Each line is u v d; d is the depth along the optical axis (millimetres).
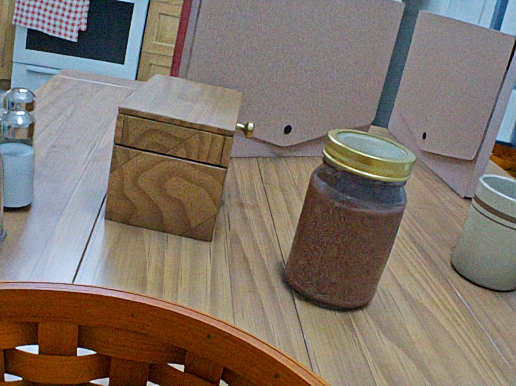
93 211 491
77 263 407
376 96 814
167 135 453
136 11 3016
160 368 257
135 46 3092
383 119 3693
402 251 561
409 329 425
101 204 508
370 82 795
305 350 373
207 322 240
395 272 513
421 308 459
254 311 404
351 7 717
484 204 509
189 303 395
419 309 457
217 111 493
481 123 748
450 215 697
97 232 458
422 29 969
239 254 480
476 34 788
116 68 3128
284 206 603
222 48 636
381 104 3773
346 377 354
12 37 3046
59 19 2917
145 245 457
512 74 709
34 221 448
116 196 474
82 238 442
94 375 250
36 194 494
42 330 239
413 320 439
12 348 237
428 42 941
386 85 3732
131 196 473
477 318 462
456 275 535
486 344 424
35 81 3107
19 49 3012
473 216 523
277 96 712
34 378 239
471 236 523
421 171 857
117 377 254
